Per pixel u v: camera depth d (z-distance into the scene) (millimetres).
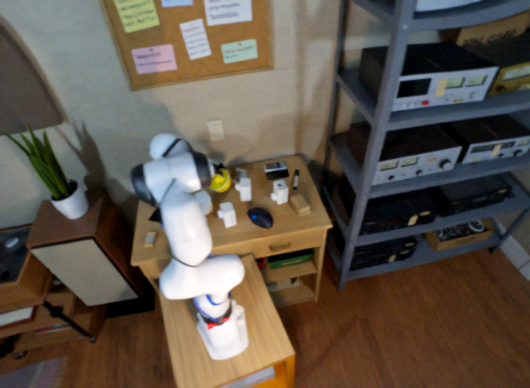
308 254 1633
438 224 1667
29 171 1469
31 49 1102
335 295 1984
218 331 1070
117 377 1708
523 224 1914
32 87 1152
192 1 1086
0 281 1340
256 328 1160
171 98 1358
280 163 1636
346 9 1201
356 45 1340
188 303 1246
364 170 1258
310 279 1930
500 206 1718
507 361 1640
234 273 916
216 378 1047
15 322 1604
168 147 840
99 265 1500
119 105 1334
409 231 1650
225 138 1559
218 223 1400
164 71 1257
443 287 1962
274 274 1670
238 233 1353
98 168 1545
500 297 1875
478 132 1401
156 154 852
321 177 1894
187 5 1098
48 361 1782
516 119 1511
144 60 1207
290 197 1483
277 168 1609
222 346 1071
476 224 2018
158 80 1279
